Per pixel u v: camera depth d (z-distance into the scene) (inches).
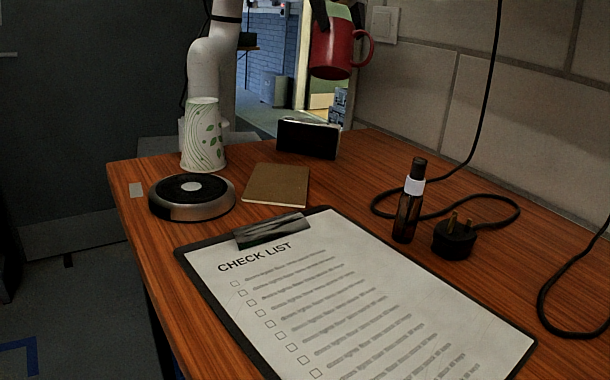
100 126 62.43
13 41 48.40
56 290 58.70
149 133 68.24
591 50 18.19
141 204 19.05
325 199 21.25
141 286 62.99
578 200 20.77
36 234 62.62
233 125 79.81
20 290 56.95
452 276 15.37
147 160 24.49
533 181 23.47
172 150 36.43
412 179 16.32
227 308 12.65
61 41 52.88
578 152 20.31
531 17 21.10
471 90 26.49
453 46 27.05
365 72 35.94
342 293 13.83
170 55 64.34
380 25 32.21
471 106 26.78
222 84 74.49
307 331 11.96
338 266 15.37
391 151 29.95
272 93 184.67
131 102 63.93
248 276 14.35
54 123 57.51
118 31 57.48
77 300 57.44
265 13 194.27
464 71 26.66
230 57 35.03
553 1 19.48
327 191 22.22
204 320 12.24
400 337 11.88
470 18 25.11
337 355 11.09
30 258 63.46
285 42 181.16
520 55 22.50
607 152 18.62
